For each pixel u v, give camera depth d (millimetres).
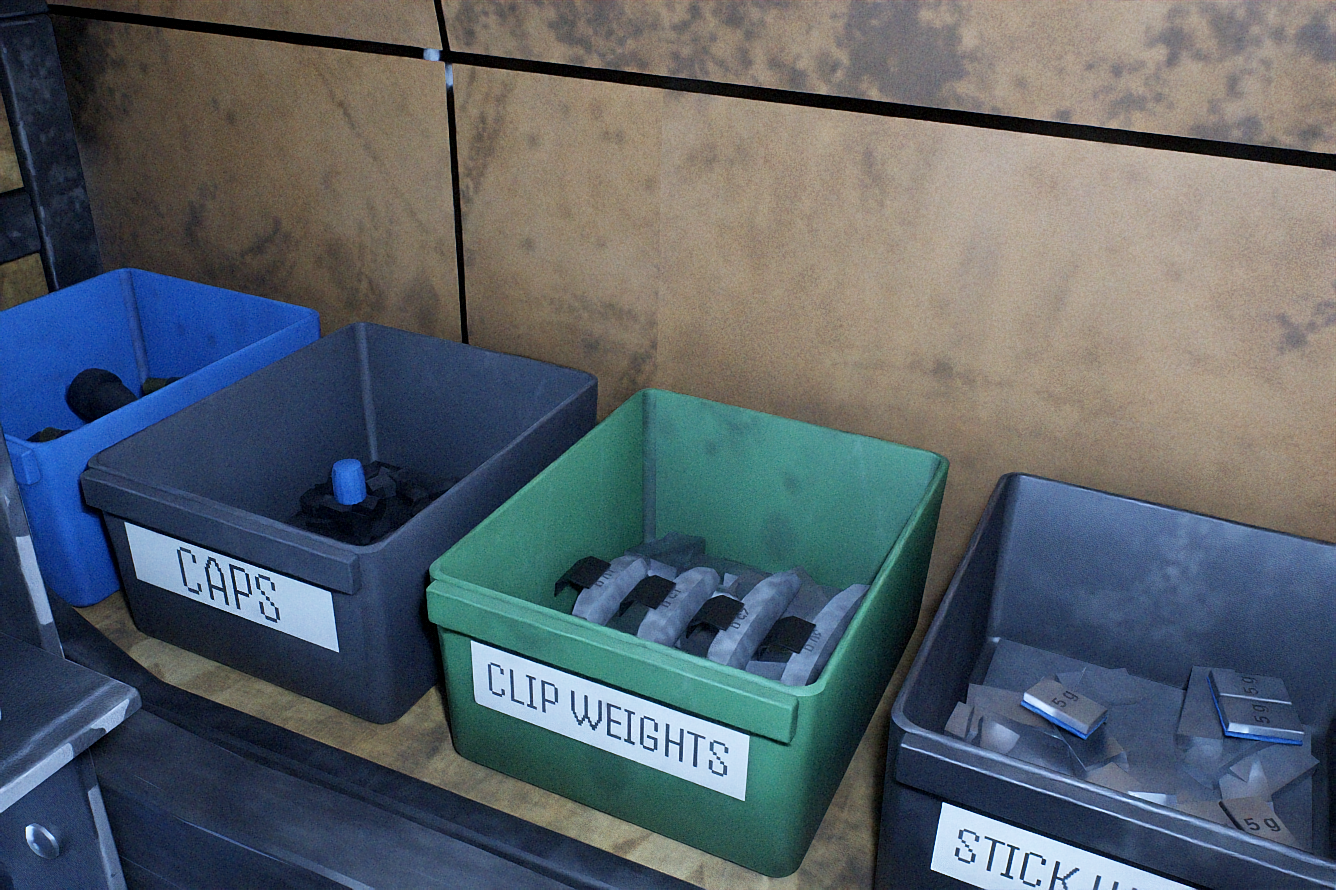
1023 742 311
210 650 351
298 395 412
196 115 451
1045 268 333
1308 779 311
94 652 330
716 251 376
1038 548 350
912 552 325
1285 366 315
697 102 358
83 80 469
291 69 421
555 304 413
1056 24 300
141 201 484
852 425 381
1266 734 305
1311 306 306
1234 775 303
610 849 294
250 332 461
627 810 298
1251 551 322
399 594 315
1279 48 281
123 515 331
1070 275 330
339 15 400
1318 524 329
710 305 386
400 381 437
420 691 338
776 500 384
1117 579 343
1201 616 336
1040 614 358
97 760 190
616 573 353
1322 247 299
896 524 368
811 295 368
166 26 539
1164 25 289
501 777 315
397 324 450
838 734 289
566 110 379
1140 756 305
